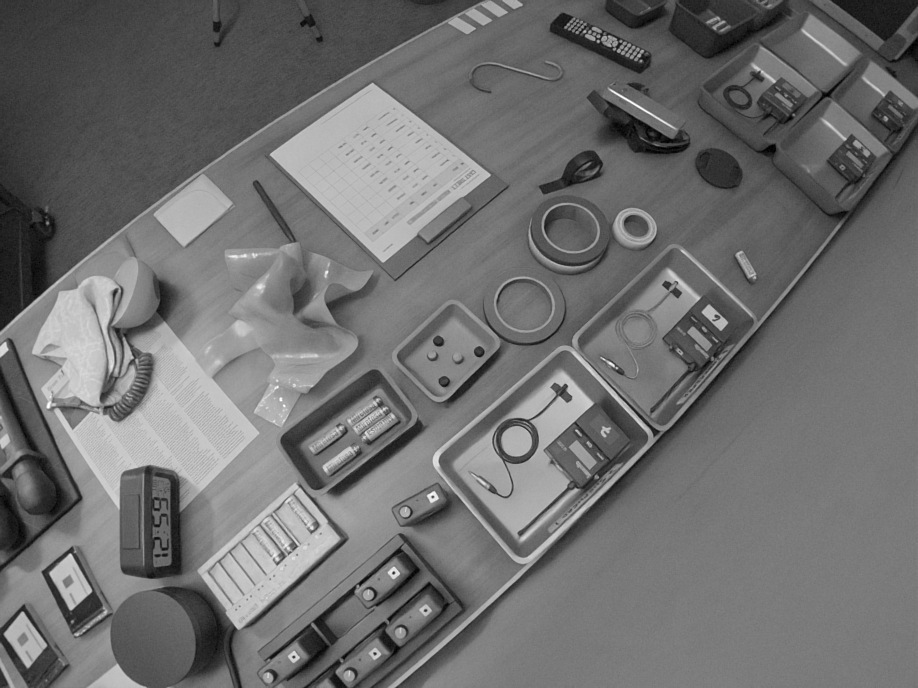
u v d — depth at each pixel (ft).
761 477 0.938
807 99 2.741
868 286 1.301
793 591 0.550
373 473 2.058
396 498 2.027
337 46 6.118
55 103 5.896
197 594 1.877
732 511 0.922
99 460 2.039
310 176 2.510
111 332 2.082
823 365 1.144
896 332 0.886
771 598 0.577
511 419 2.104
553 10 2.991
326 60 6.029
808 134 2.706
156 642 1.587
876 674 0.342
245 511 1.994
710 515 0.999
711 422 1.681
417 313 2.288
